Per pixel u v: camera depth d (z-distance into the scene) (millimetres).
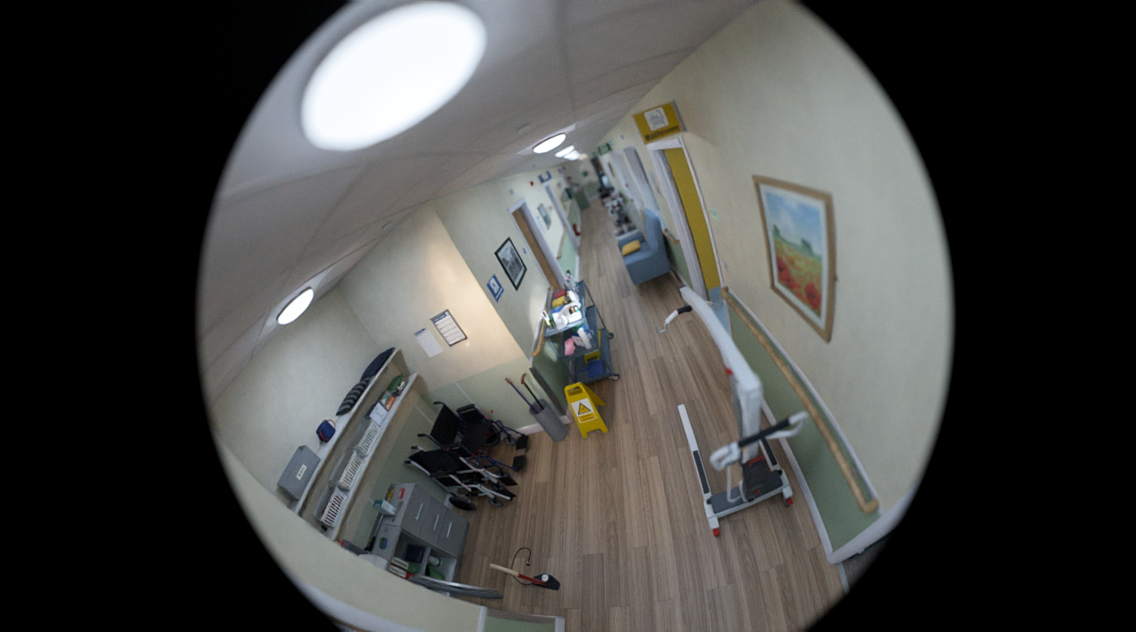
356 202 797
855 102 305
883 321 505
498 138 1309
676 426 2379
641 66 984
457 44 264
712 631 878
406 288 2265
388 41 180
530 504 2345
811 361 1071
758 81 634
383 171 730
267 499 371
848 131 388
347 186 614
